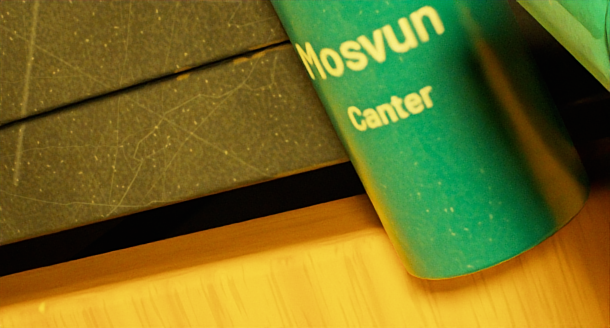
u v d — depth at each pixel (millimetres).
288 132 211
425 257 181
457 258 179
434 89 172
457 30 172
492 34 174
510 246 177
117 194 226
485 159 175
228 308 224
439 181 176
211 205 425
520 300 204
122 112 221
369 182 182
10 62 226
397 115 174
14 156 232
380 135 176
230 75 211
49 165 229
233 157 215
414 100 173
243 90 211
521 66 177
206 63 213
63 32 220
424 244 180
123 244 406
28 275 262
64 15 219
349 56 173
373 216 218
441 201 176
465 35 172
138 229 418
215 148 216
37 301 242
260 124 212
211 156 217
